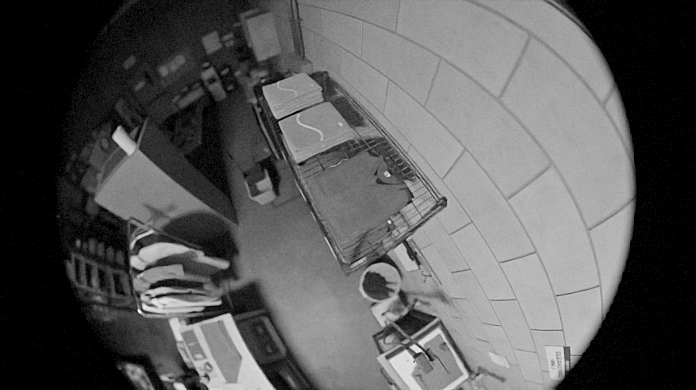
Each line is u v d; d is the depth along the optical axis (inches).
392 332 71.30
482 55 11.73
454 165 23.41
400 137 32.06
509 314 19.37
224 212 84.97
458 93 17.06
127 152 30.34
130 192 37.77
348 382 58.89
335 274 85.57
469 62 13.52
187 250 46.81
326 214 25.34
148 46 66.20
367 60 28.23
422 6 13.26
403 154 31.31
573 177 7.89
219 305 75.33
